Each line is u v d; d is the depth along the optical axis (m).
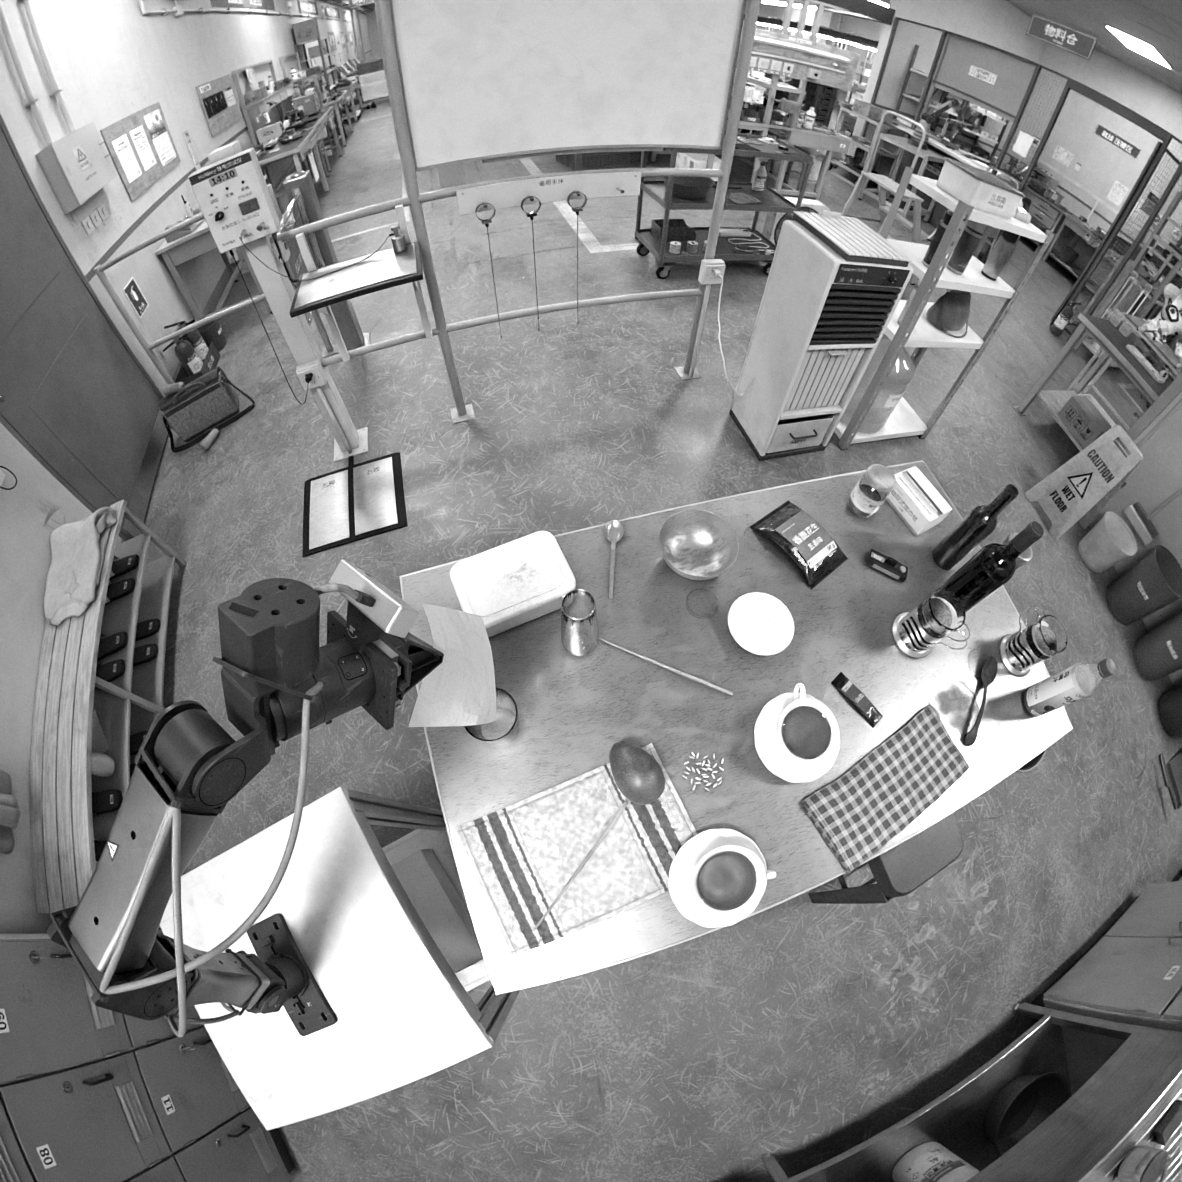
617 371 2.213
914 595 0.908
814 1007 1.155
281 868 0.291
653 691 0.808
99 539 1.197
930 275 1.253
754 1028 1.132
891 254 1.182
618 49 0.895
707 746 0.773
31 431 1.030
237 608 0.287
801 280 1.341
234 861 0.617
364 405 2.085
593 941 0.640
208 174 0.768
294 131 2.859
